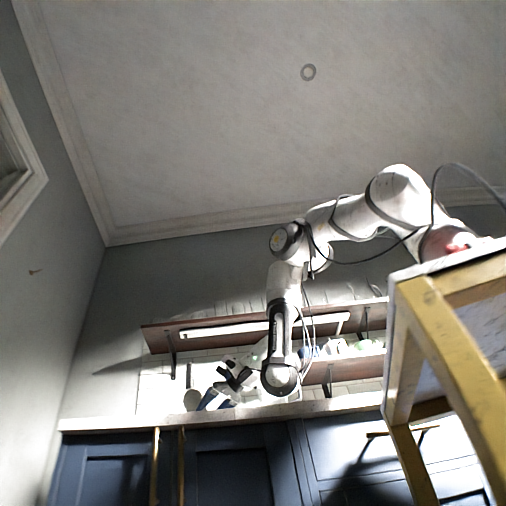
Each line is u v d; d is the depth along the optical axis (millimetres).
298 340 1496
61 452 718
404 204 578
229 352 1510
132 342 1658
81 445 726
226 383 930
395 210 595
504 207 332
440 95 1621
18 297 1239
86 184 2002
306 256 878
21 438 1138
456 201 2072
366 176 2046
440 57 1459
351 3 1322
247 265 1947
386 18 1353
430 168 1979
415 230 621
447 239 503
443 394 541
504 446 192
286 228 863
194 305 1777
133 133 1845
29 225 1366
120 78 1618
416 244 567
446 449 583
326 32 1440
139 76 1614
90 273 2003
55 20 1383
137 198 2170
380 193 595
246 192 2147
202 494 622
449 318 275
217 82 1644
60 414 1418
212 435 700
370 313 1362
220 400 1344
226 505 600
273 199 2186
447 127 1761
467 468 547
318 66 1569
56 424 1384
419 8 1281
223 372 978
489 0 1106
